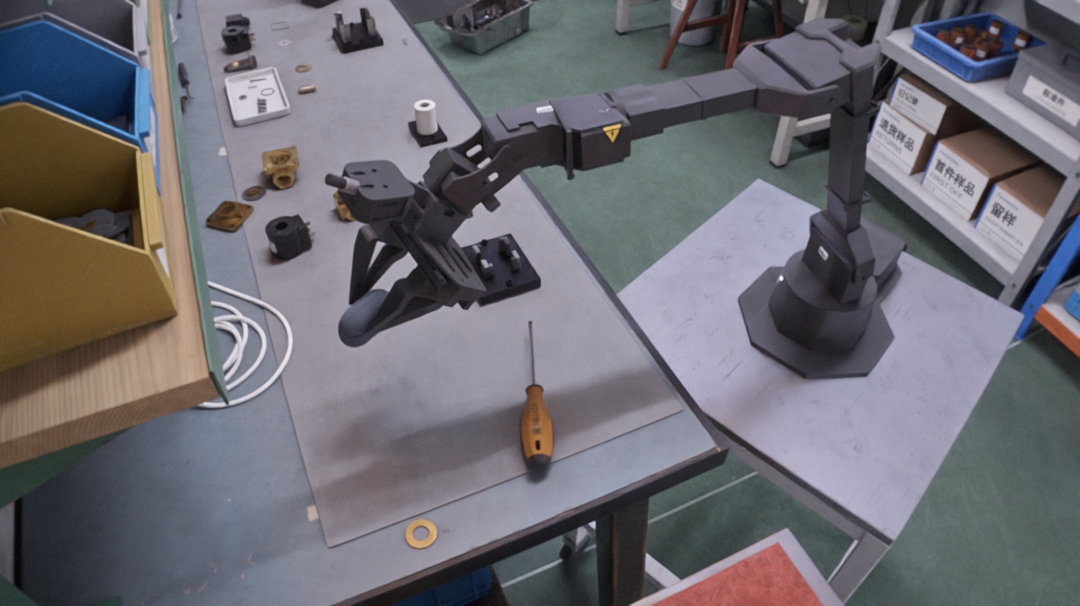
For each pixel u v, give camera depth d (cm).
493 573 121.2
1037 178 195.3
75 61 56.8
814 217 90.9
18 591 52.5
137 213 52.7
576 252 95.8
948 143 206.6
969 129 218.1
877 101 229.9
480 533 67.6
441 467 72.4
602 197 234.0
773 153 245.2
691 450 74.3
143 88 56.7
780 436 86.8
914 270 107.9
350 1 151.7
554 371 81.2
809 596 62.9
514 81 286.5
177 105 67.0
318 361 81.9
